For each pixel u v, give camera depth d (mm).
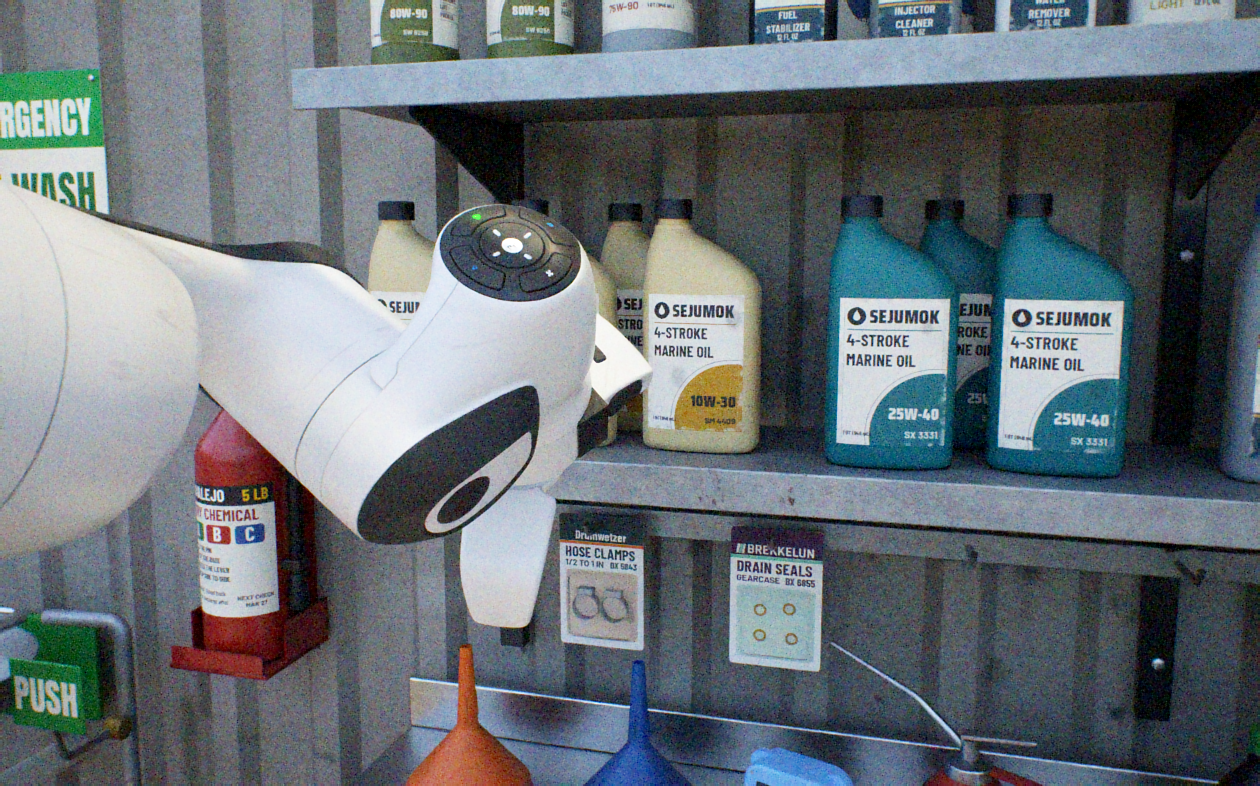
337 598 1291
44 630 1410
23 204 273
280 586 1211
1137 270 990
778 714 1169
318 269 530
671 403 937
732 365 918
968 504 796
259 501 1181
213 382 510
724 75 806
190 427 1343
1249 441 814
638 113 1032
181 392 307
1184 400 973
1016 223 844
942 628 1084
